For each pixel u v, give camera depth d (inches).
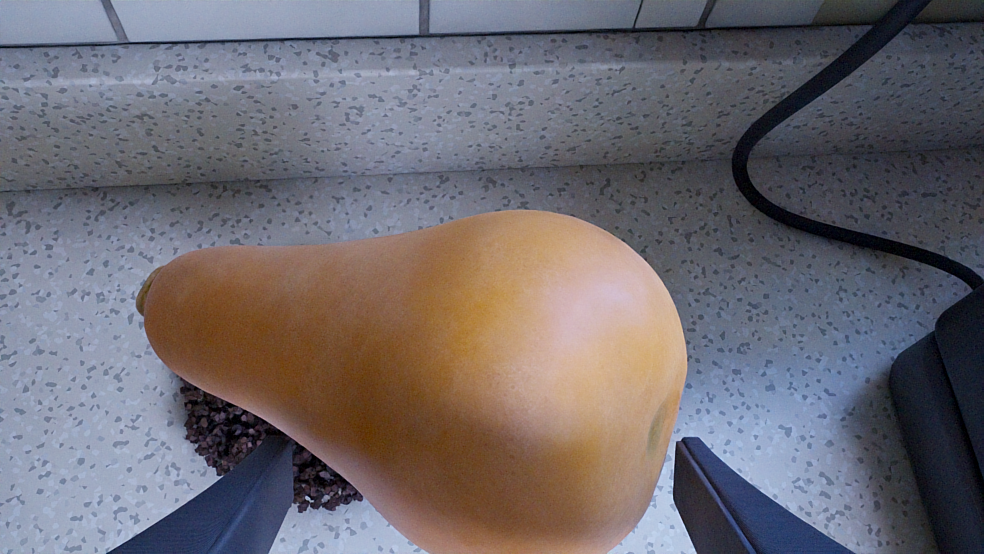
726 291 14.23
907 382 12.74
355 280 5.93
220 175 14.11
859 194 15.29
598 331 5.28
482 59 12.42
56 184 13.85
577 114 13.59
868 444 13.28
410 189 14.58
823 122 14.56
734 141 14.81
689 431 13.13
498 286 5.28
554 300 5.24
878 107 14.31
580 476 5.14
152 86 11.91
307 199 14.33
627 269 5.64
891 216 15.15
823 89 9.89
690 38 12.92
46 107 12.08
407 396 5.22
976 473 11.53
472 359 5.06
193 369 6.84
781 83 13.40
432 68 12.29
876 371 13.83
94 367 12.80
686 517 5.93
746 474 12.92
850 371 13.79
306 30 12.05
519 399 4.97
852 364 13.85
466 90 12.73
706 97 13.53
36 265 13.43
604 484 5.28
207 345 6.62
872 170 15.55
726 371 13.61
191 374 6.92
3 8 11.11
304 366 5.94
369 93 12.55
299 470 11.94
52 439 12.30
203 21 11.68
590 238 5.70
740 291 14.25
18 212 13.79
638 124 14.03
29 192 13.96
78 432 12.37
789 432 13.26
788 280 14.42
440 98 12.84
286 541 11.96
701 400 13.37
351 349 5.61
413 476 5.28
